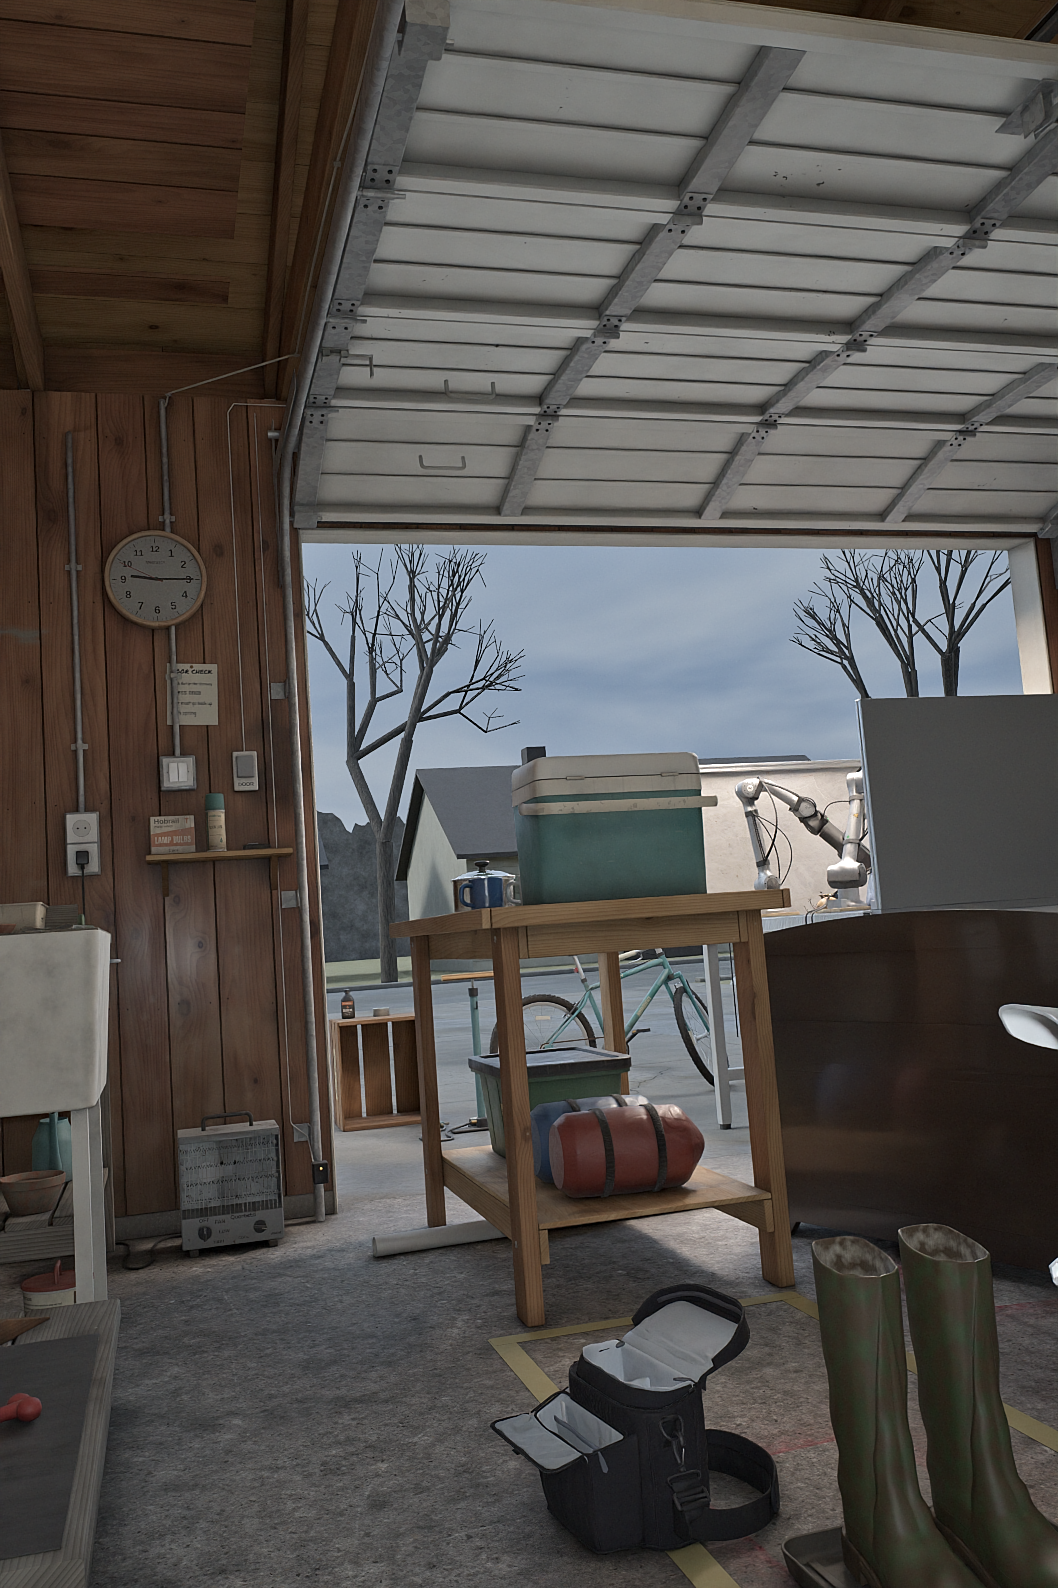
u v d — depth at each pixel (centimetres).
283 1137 394.0
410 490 409.5
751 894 285.3
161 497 407.4
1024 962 269.3
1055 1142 262.8
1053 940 263.2
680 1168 289.3
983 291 330.8
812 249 303.7
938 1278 158.0
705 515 440.7
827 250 304.6
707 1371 171.3
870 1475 151.7
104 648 397.0
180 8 270.5
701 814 291.5
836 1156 312.7
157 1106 384.4
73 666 392.8
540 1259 268.4
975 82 249.9
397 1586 162.7
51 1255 297.2
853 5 351.9
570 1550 168.9
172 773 393.2
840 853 469.7
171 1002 389.2
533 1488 188.6
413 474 402.4
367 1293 300.9
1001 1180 273.5
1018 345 357.4
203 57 285.7
